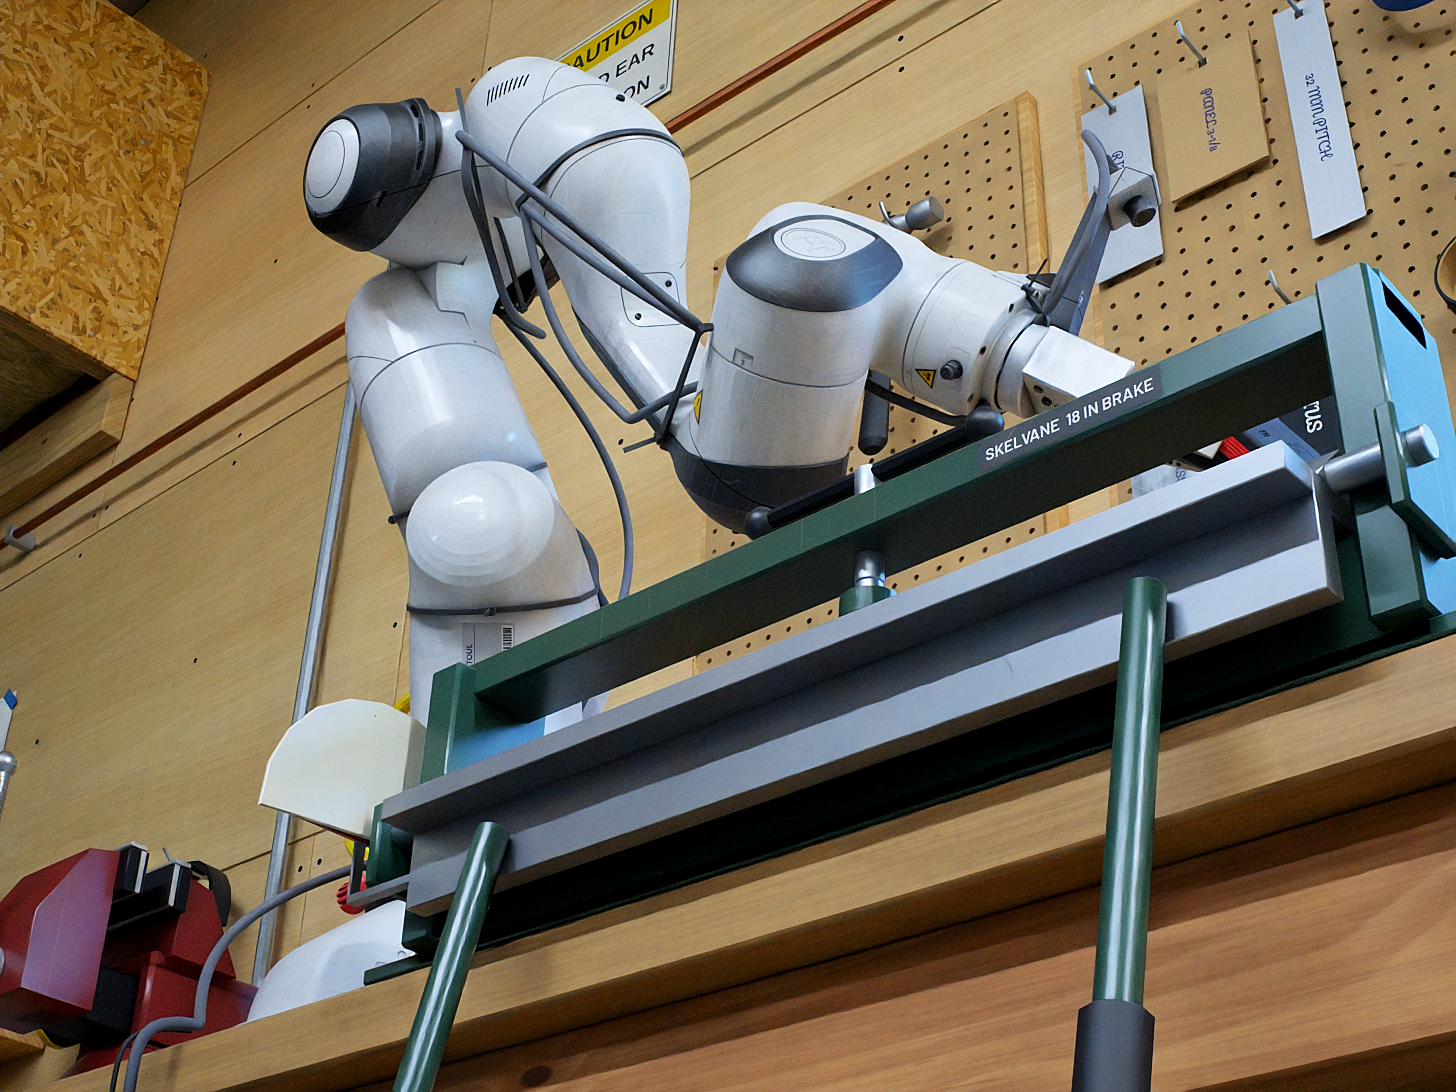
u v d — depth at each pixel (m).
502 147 1.334
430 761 1.019
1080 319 1.209
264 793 0.960
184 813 2.616
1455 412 1.536
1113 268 1.846
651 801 0.864
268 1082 1.016
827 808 0.834
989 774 0.783
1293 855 0.710
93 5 3.525
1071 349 1.156
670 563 2.152
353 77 3.259
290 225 3.173
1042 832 0.752
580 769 0.901
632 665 1.005
